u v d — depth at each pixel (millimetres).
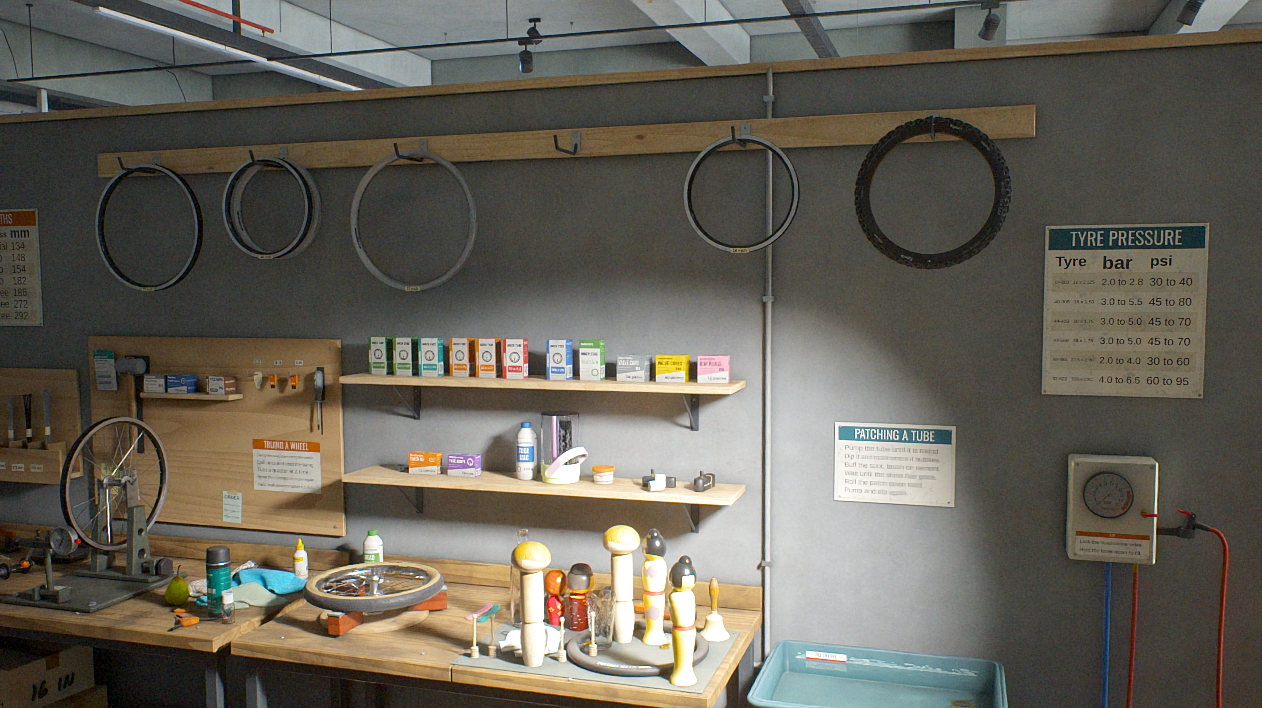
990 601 2787
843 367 2859
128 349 3575
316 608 3009
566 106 3046
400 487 3310
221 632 2808
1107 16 8769
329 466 3365
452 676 2549
